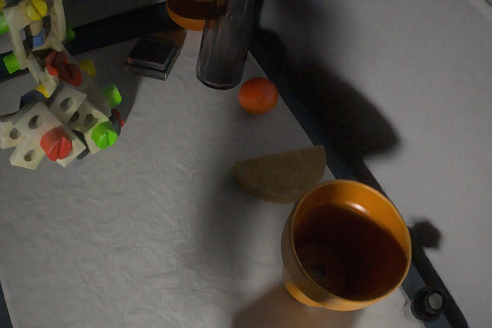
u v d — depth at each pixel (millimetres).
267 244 512
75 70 453
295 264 367
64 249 454
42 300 414
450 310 562
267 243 512
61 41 529
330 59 640
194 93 625
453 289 545
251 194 539
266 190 521
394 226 426
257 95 575
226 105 623
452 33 411
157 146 561
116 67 629
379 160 620
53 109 354
